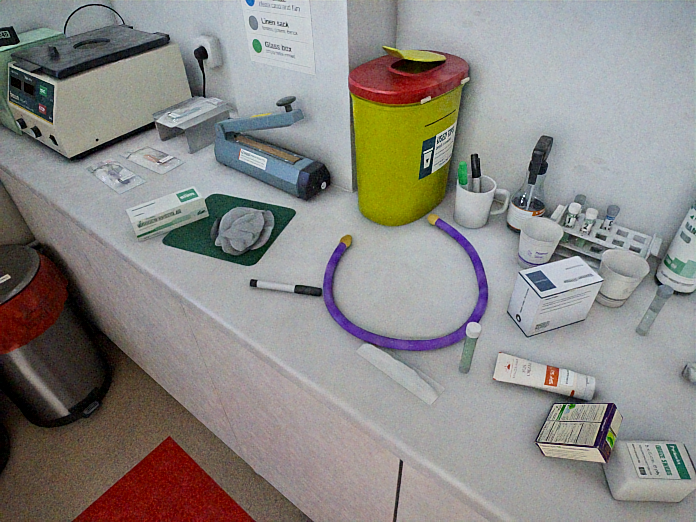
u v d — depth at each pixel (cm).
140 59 125.1
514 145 92.8
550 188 92.9
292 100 94.8
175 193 100.1
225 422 134.4
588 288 69.8
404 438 61.6
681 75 68.6
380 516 91.9
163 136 131.6
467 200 91.1
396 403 65.6
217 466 160.2
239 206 104.2
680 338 72.3
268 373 86.7
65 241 139.9
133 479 157.2
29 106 121.8
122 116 127.7
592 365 69.2
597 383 66.8
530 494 55.4
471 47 87.3
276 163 105.7
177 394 158.9
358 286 83.8
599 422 54.6
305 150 109.5
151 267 89.7
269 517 146.9
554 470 57.5
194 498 152.0
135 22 154.2
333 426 80.5
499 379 66.5
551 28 76.7
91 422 174.2
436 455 59.6
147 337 138.7
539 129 87.7
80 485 155.9
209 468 159.7
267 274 87.1
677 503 53.6
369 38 89.4
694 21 64.0
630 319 75.7
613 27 70.9
